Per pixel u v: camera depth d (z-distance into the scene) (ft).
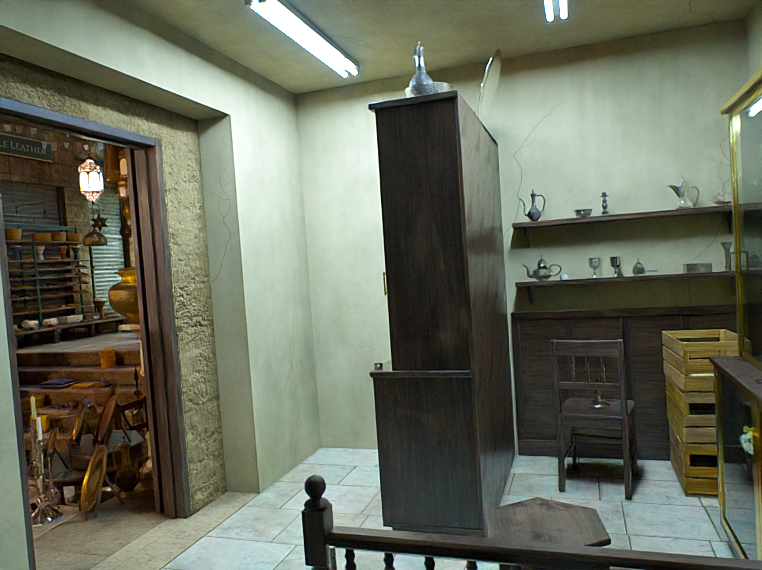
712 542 8.833
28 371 25.577
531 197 12.488
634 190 12.234
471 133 9.660
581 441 12.799
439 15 10.363
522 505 6.695
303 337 14.198
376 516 10.525
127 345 27.069
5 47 7.685
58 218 35.552
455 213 8.815
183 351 11.110
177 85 10.114
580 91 12.438
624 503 10.381
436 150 8.845
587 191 12.519
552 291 12.869
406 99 8.888
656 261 12.189
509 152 12.968
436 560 8.839
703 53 11.690
